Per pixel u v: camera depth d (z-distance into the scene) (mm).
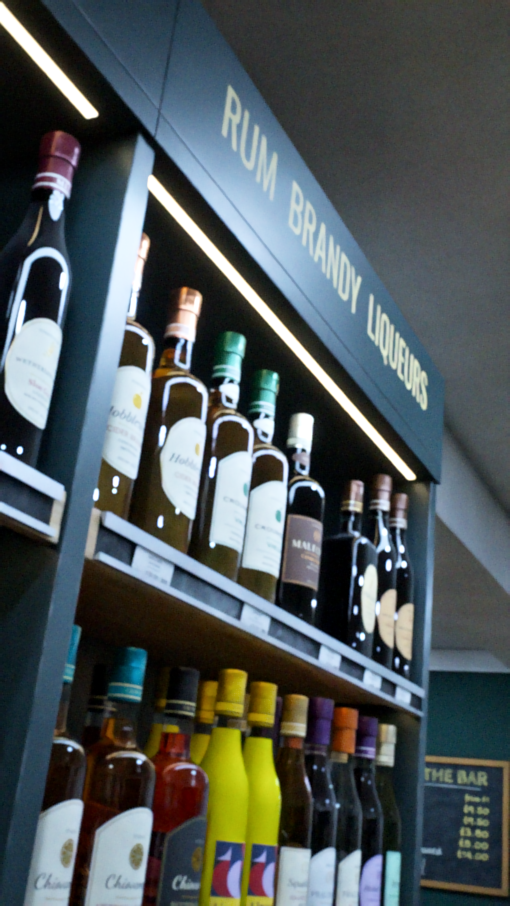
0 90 863
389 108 1566
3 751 703
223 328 1232
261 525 1107
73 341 827
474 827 5359
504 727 5495
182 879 893
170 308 1032
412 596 1554
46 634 726
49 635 728
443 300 2096
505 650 4192
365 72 1498
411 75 1494
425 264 1974
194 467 962
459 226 1842
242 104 1074
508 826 5277
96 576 914
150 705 1350
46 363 762
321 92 1548
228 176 1031
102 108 871
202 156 981
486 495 3085
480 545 2970
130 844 822
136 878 822
